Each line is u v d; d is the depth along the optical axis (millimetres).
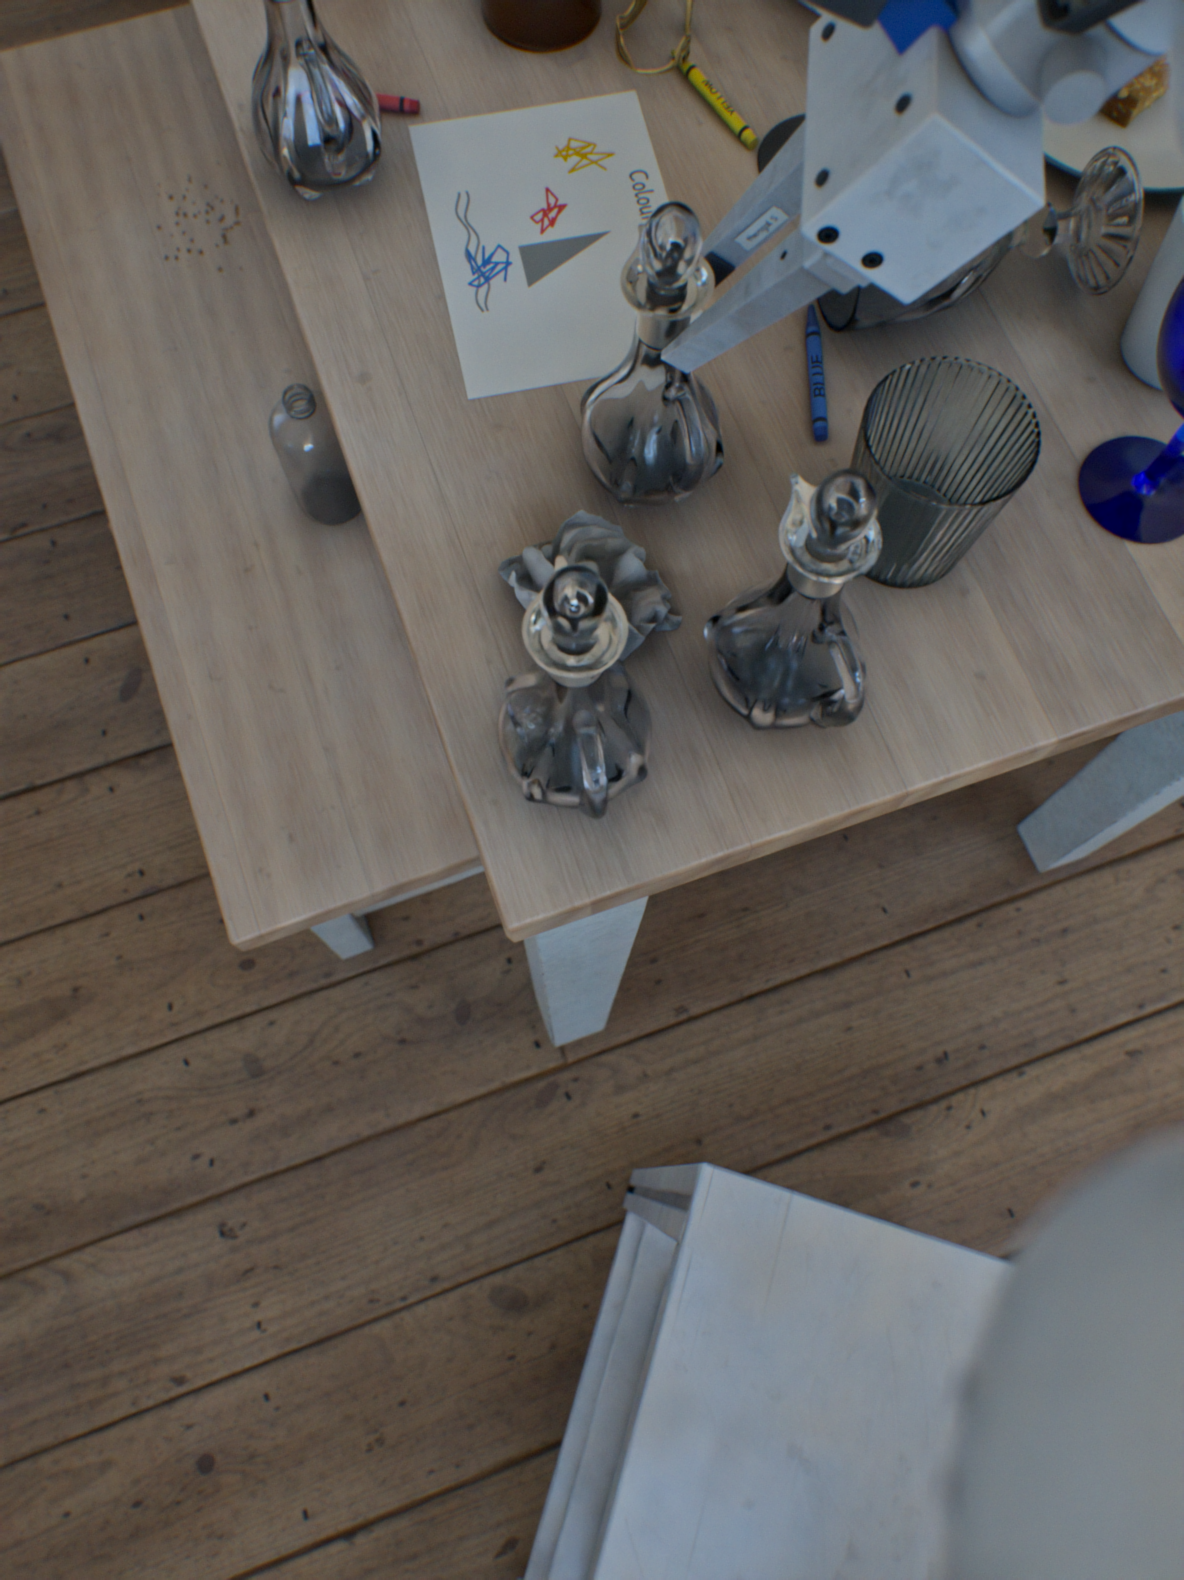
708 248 518
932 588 629
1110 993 1311
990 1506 90
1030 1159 1253
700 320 507
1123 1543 80
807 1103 1270
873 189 397
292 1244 1220
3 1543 1132
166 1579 1124
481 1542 1135
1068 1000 1308
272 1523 1140
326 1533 1138
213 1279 1208
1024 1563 84
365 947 1300
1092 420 665
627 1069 1280
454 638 617
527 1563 1130
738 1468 517
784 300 471
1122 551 638
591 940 758
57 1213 1228
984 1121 1265
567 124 731
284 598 953
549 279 693
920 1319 537
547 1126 1260
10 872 1345
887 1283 542
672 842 582
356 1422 1168
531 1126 1260
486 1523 1141
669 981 1311
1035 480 652
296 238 701
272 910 870
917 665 615
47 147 1102
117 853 1353
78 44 1143
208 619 946
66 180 1089
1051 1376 90
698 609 624
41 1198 1233
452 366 673
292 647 939
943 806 1380
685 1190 607
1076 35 349
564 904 572
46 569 1471
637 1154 1251
